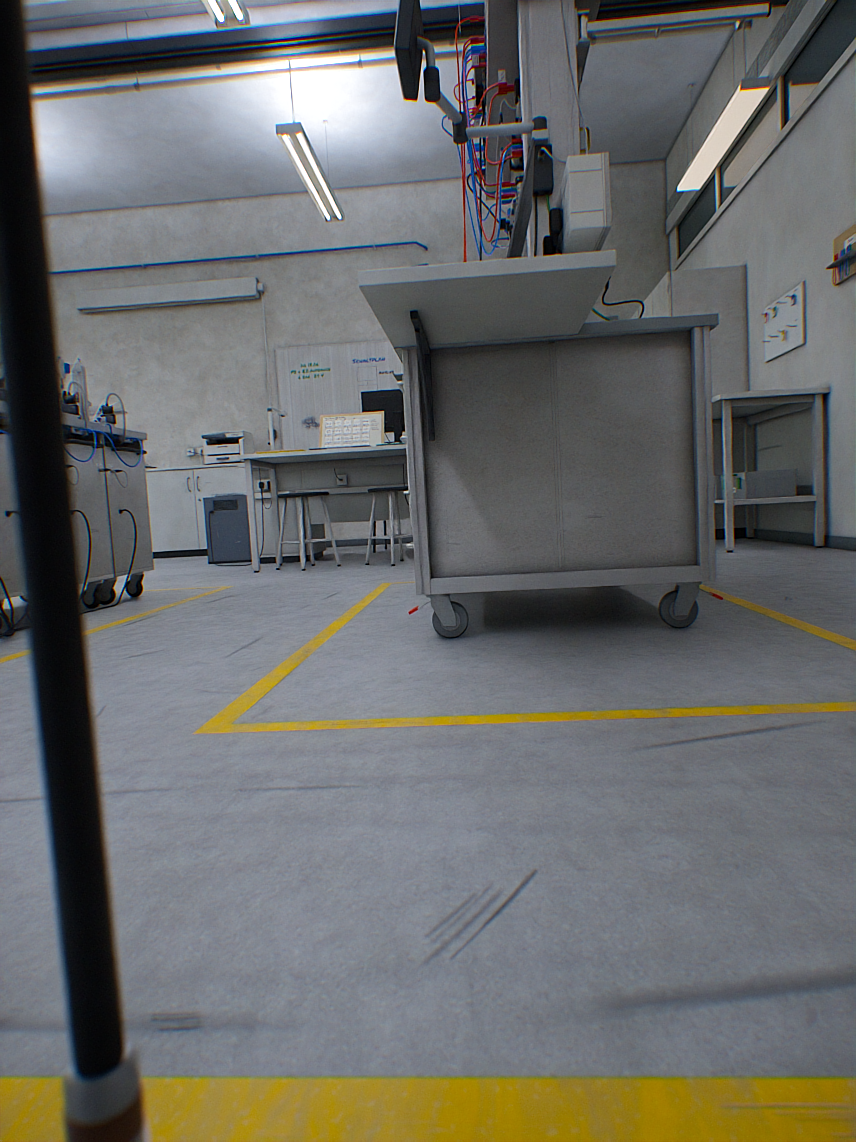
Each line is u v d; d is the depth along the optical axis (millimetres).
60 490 180
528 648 1808
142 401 7745
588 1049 482
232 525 5949
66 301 7711
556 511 1951
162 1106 454
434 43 4928
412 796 921
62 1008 553
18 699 1574
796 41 4231
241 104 5803
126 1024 531
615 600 2558
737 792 877
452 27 4425
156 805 940
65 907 186
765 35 4697
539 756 1039
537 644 1852
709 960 566
